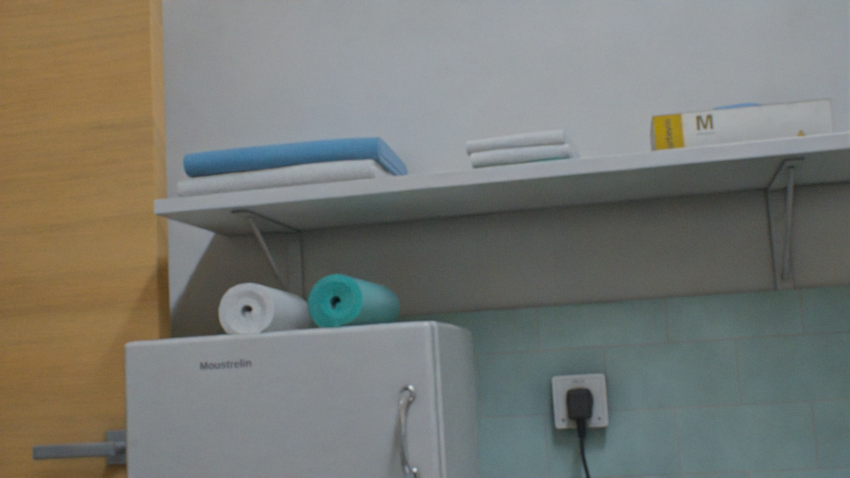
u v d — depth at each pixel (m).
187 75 1.891
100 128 1.740
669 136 1.498
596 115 1.730
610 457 1.654
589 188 1.561
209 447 1.372
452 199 1.587
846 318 1.607
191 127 1.877
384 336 1.342
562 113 1.742
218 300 1.828
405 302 1.759
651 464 1.640
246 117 1.858
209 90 1.879
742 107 1.486
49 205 1.742
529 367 1.697
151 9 1.749
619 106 1.724
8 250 1.748
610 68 1.735
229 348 1.383
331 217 1.689
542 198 1.625
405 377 1.330
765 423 1.613
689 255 1.673
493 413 1.700
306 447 1.345
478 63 1.782
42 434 1.696
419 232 1.768
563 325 1.694
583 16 1.754
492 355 1.712
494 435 1.696
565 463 1.667
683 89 1.706
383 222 1.774
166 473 1.380
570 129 1.736
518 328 1.708
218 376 1.381
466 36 1.792
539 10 1.771
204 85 1.882
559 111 1.744
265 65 1.862
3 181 1.766
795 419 1.605
